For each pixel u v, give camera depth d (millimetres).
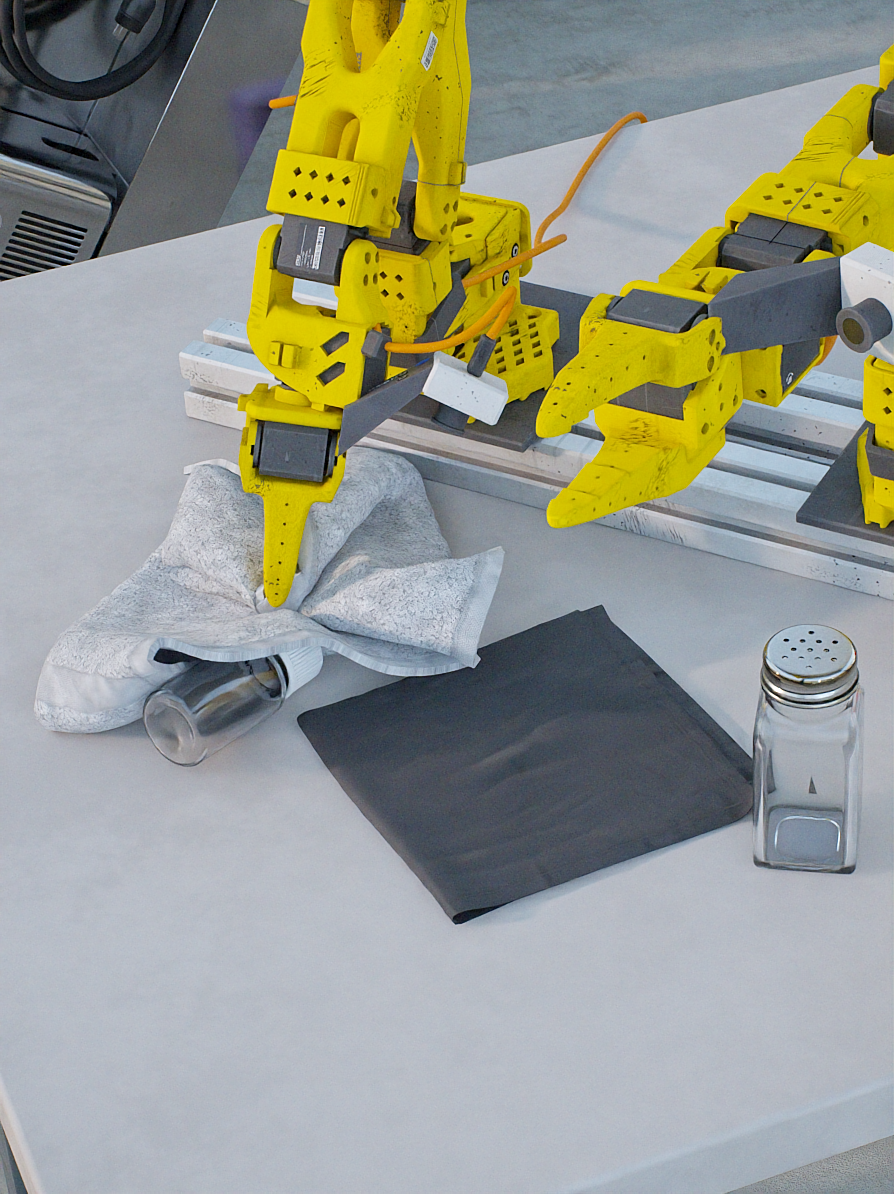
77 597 1502
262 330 1401
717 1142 1198
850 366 1623
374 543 1484
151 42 2818
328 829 1355
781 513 1461
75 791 1386
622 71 3520
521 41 3594
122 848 1353
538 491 1530
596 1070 1229
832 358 1631
